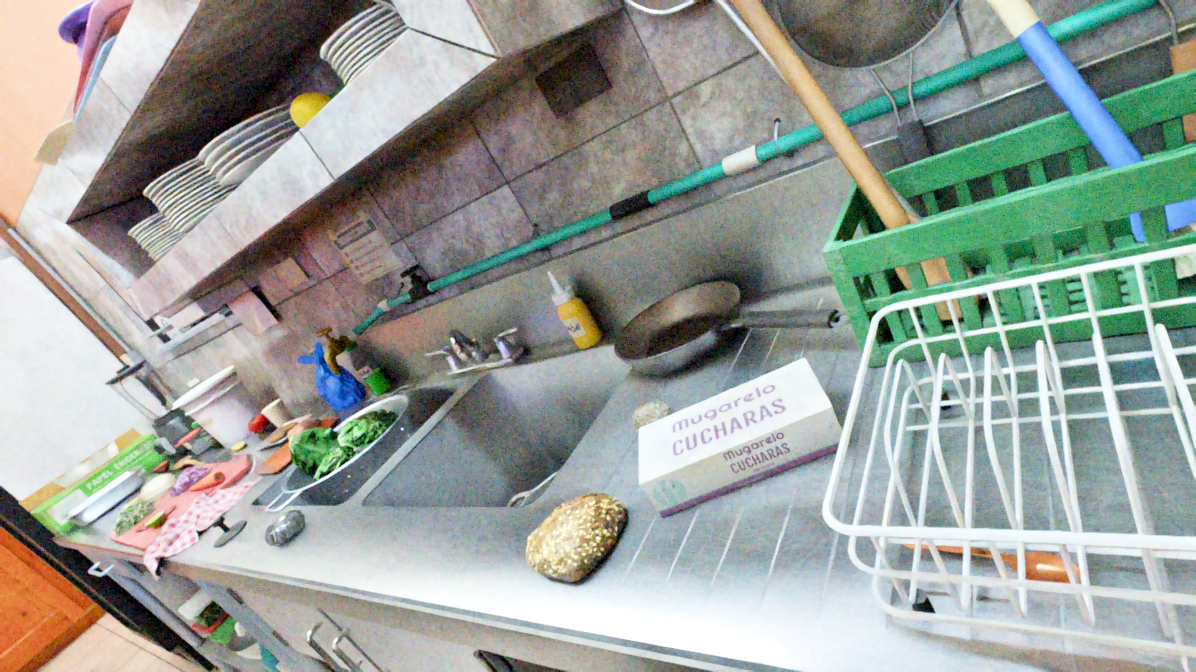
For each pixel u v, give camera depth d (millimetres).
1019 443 471
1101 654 332
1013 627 343
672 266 1001
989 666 353
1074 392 466
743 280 954
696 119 855
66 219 1328
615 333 1119
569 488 747
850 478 528
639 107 884
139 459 2387
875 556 451
